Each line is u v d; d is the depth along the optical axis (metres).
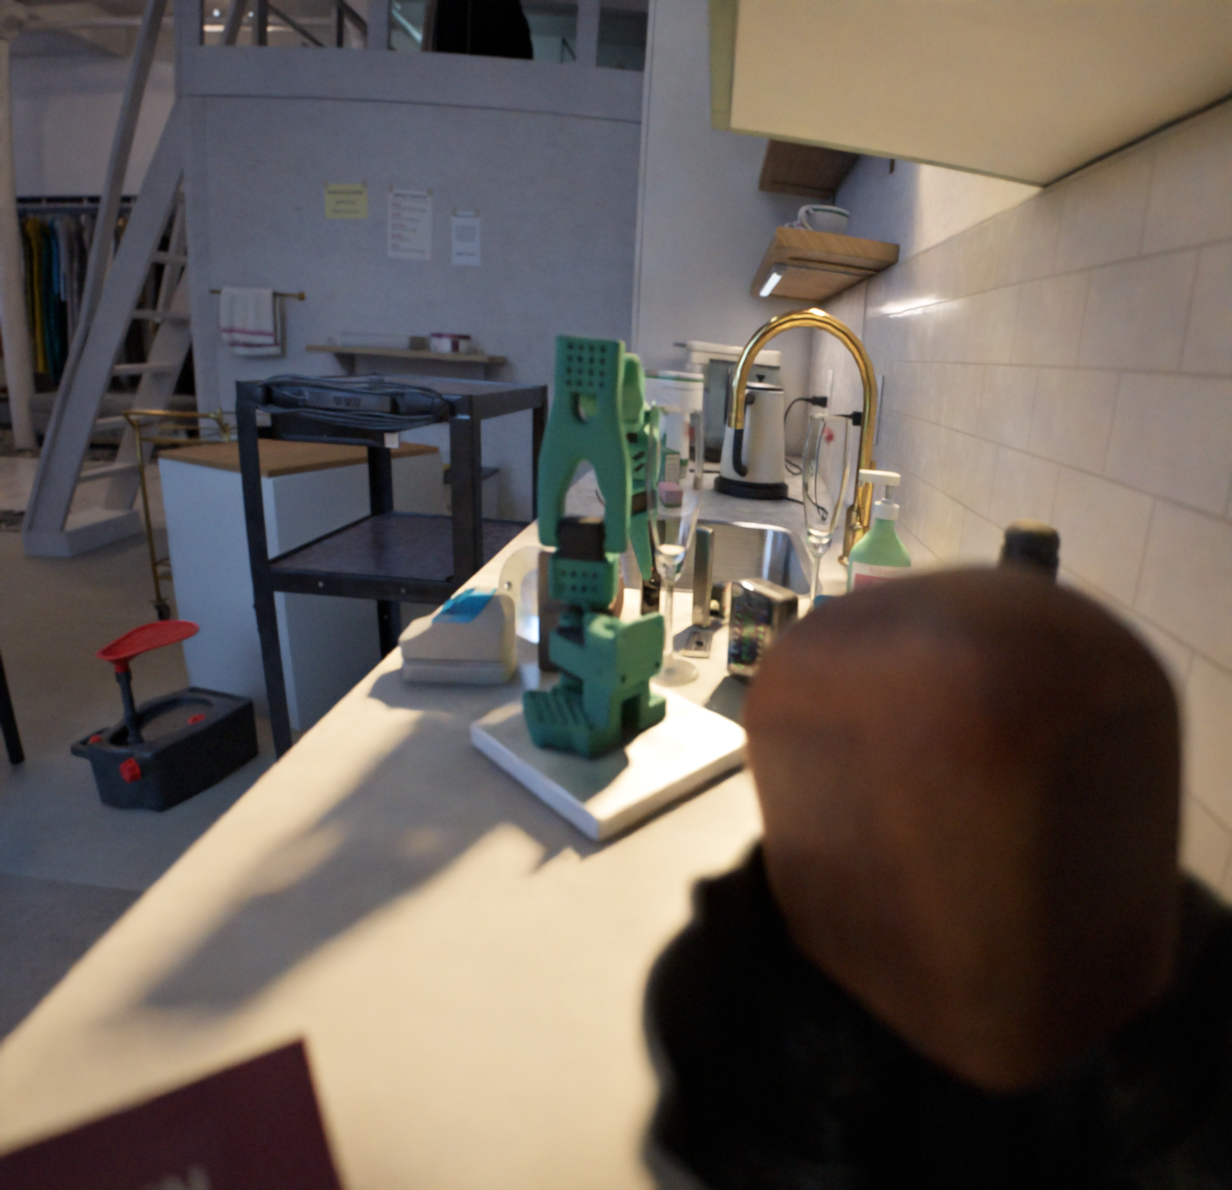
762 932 0.298
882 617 0.203
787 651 0.241
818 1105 0.283
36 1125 0.218
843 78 0.492
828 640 0.218
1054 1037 0.176
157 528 4.157
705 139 2.144
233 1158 0.167
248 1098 0.183
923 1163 0.225
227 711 1.970
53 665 2.397
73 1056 0.247
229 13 3.307
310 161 3.027
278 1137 0.175
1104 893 0.179
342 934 0.338
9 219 5.628
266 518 2.072
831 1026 0.316
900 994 0.201
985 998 0.172
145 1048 0.259
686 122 2.124
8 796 1.698
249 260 3.107
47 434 3.264
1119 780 0.176
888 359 1.284
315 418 1.481
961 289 0.906
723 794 0.505
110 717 2.149
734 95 0.549
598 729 0.497
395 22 5.727
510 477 3.554
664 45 2.053
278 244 3.107
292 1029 0.284
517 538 1.076
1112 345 0.545
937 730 0.171
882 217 1.438
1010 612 0.186
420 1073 0.278
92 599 3.012
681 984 0.236
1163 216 0.479
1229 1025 0.278
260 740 2.178
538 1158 0.254
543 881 0.398
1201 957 0.285
